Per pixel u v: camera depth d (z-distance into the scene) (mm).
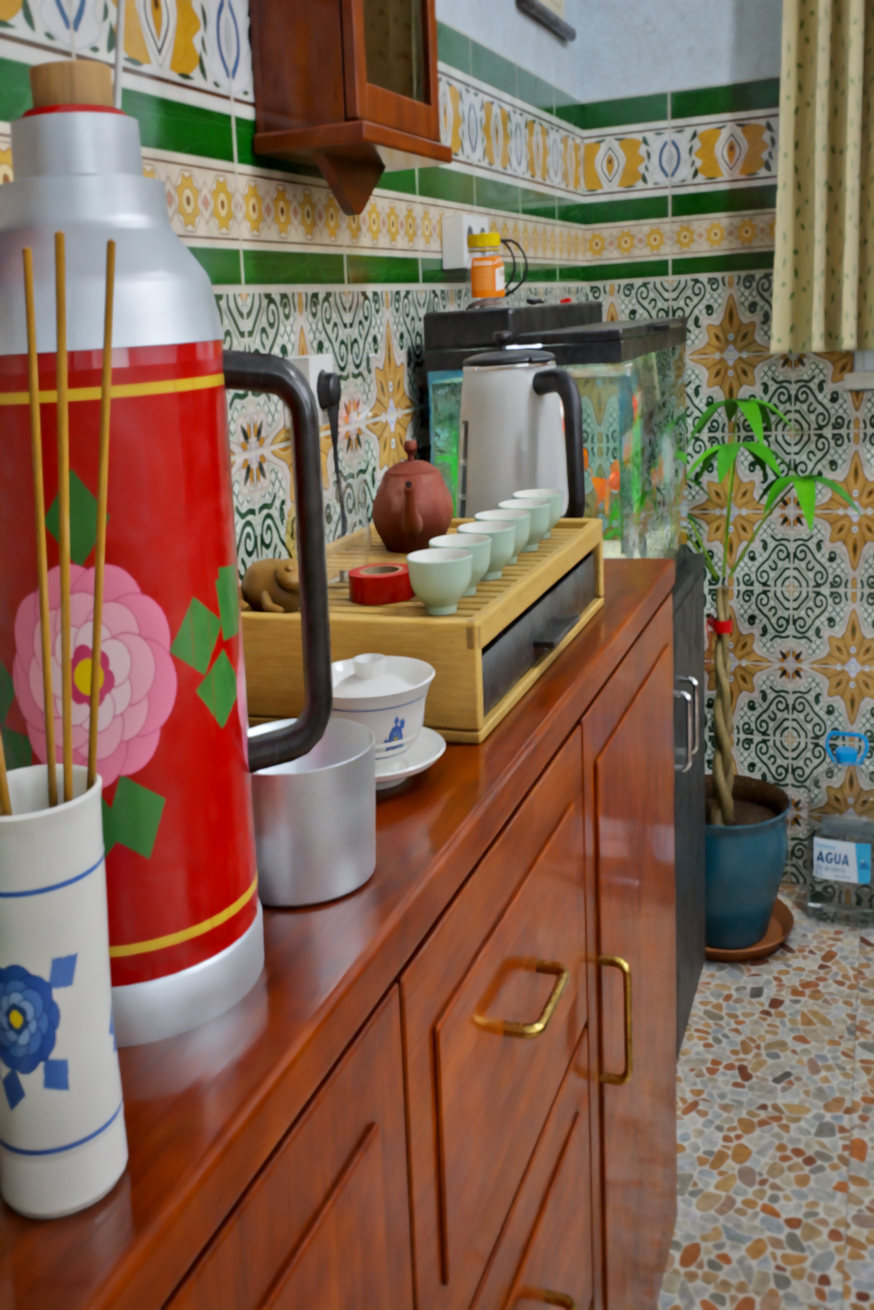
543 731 1006
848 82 2458
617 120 2822
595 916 1209
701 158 2768
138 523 564
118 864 583
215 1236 526
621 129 2822
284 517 1473
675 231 2814
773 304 2562
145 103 1184
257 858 723
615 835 1274
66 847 466
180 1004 602
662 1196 1599
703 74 2747
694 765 2298
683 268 2821
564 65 2712
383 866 771
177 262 580
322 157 1410
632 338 1784
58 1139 478
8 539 565
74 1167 482
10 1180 485
